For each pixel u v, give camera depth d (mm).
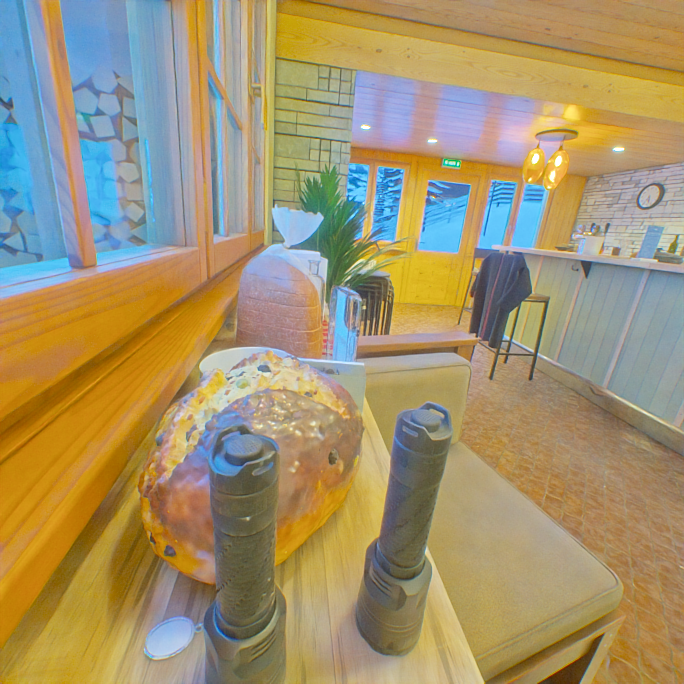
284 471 193
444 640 195
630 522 1547
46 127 255
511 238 5748
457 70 2397
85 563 220
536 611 715
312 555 239
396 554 173
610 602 772
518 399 2661
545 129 3487
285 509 192
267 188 2006
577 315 2896
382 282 2818
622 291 2512
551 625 704
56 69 247
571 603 746
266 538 134
